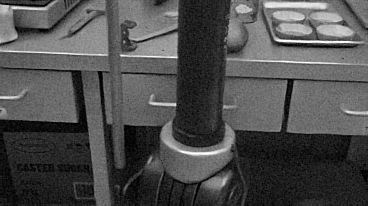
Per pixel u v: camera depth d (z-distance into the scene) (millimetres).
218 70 552
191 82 554
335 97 932
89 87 986
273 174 1675
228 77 926
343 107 917
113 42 523
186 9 517
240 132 1812
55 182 1470
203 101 564
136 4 1228
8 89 975
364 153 1822
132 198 1547
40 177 1461
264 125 977
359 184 1629
